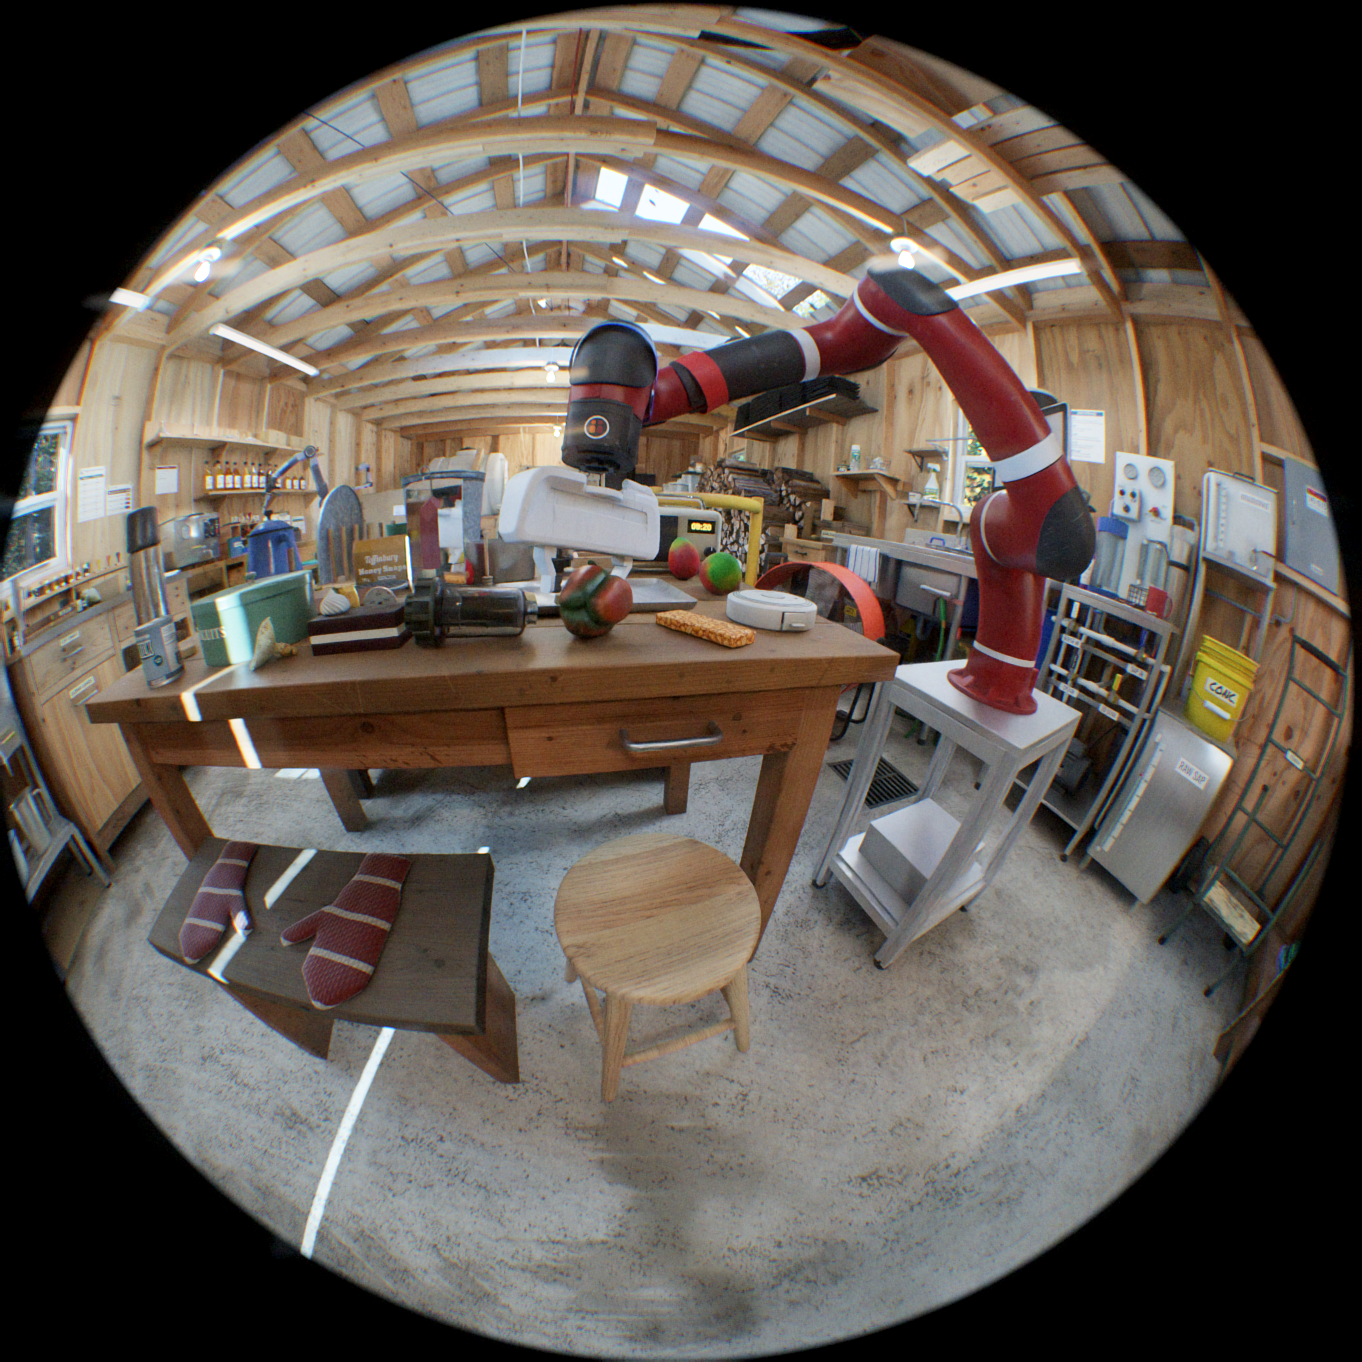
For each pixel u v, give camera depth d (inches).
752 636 16.57
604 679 13.78
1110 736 43.44
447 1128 12.76
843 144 21.21
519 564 27.84
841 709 78.46
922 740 64.95
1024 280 23.85
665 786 48.02
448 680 12.29
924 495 79.71
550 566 14.29
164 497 31.35
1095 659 46.66
